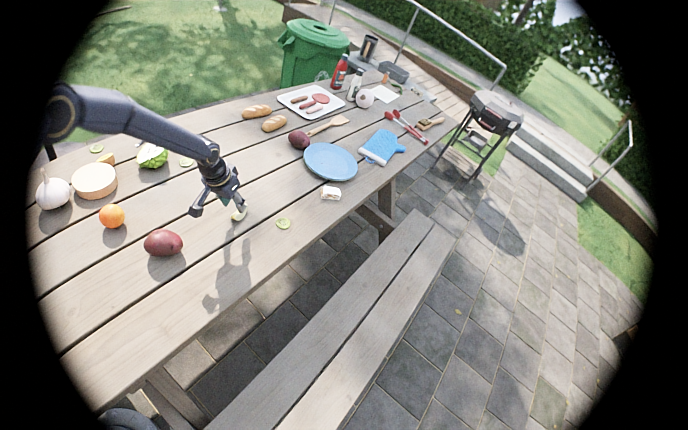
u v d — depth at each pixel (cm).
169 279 63.2
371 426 118.0
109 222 62.0
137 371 48.8
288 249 78.4
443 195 254.1
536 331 182.3
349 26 448.7
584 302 220.2
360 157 119.1
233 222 78.5
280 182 94.6
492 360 157.9
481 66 530.8
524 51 467.8
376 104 159.6
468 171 265.9
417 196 240.7
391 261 126.1
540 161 359.9
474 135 267.8
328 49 224.1
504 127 221.0
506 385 149.3
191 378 109.4
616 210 368.0
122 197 72.1
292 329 136.7
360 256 179.3
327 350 92.5
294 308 144.0
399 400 129.1
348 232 189.4
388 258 126.7
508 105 227.2
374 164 119.0
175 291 61.5
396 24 581.2
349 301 106.9
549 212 302.3
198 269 66.6
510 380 152.1
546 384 156.3
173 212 74.5
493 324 175.6
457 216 239.8
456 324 167.6
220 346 121.4
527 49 463.4
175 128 41.4
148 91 224.4
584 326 200.3
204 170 56.0
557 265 240.9
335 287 159.2
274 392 79.4
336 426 78.1
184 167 86.0
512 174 333.4
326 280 160.4
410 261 129.6
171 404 65.7
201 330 59.0
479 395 141.2
